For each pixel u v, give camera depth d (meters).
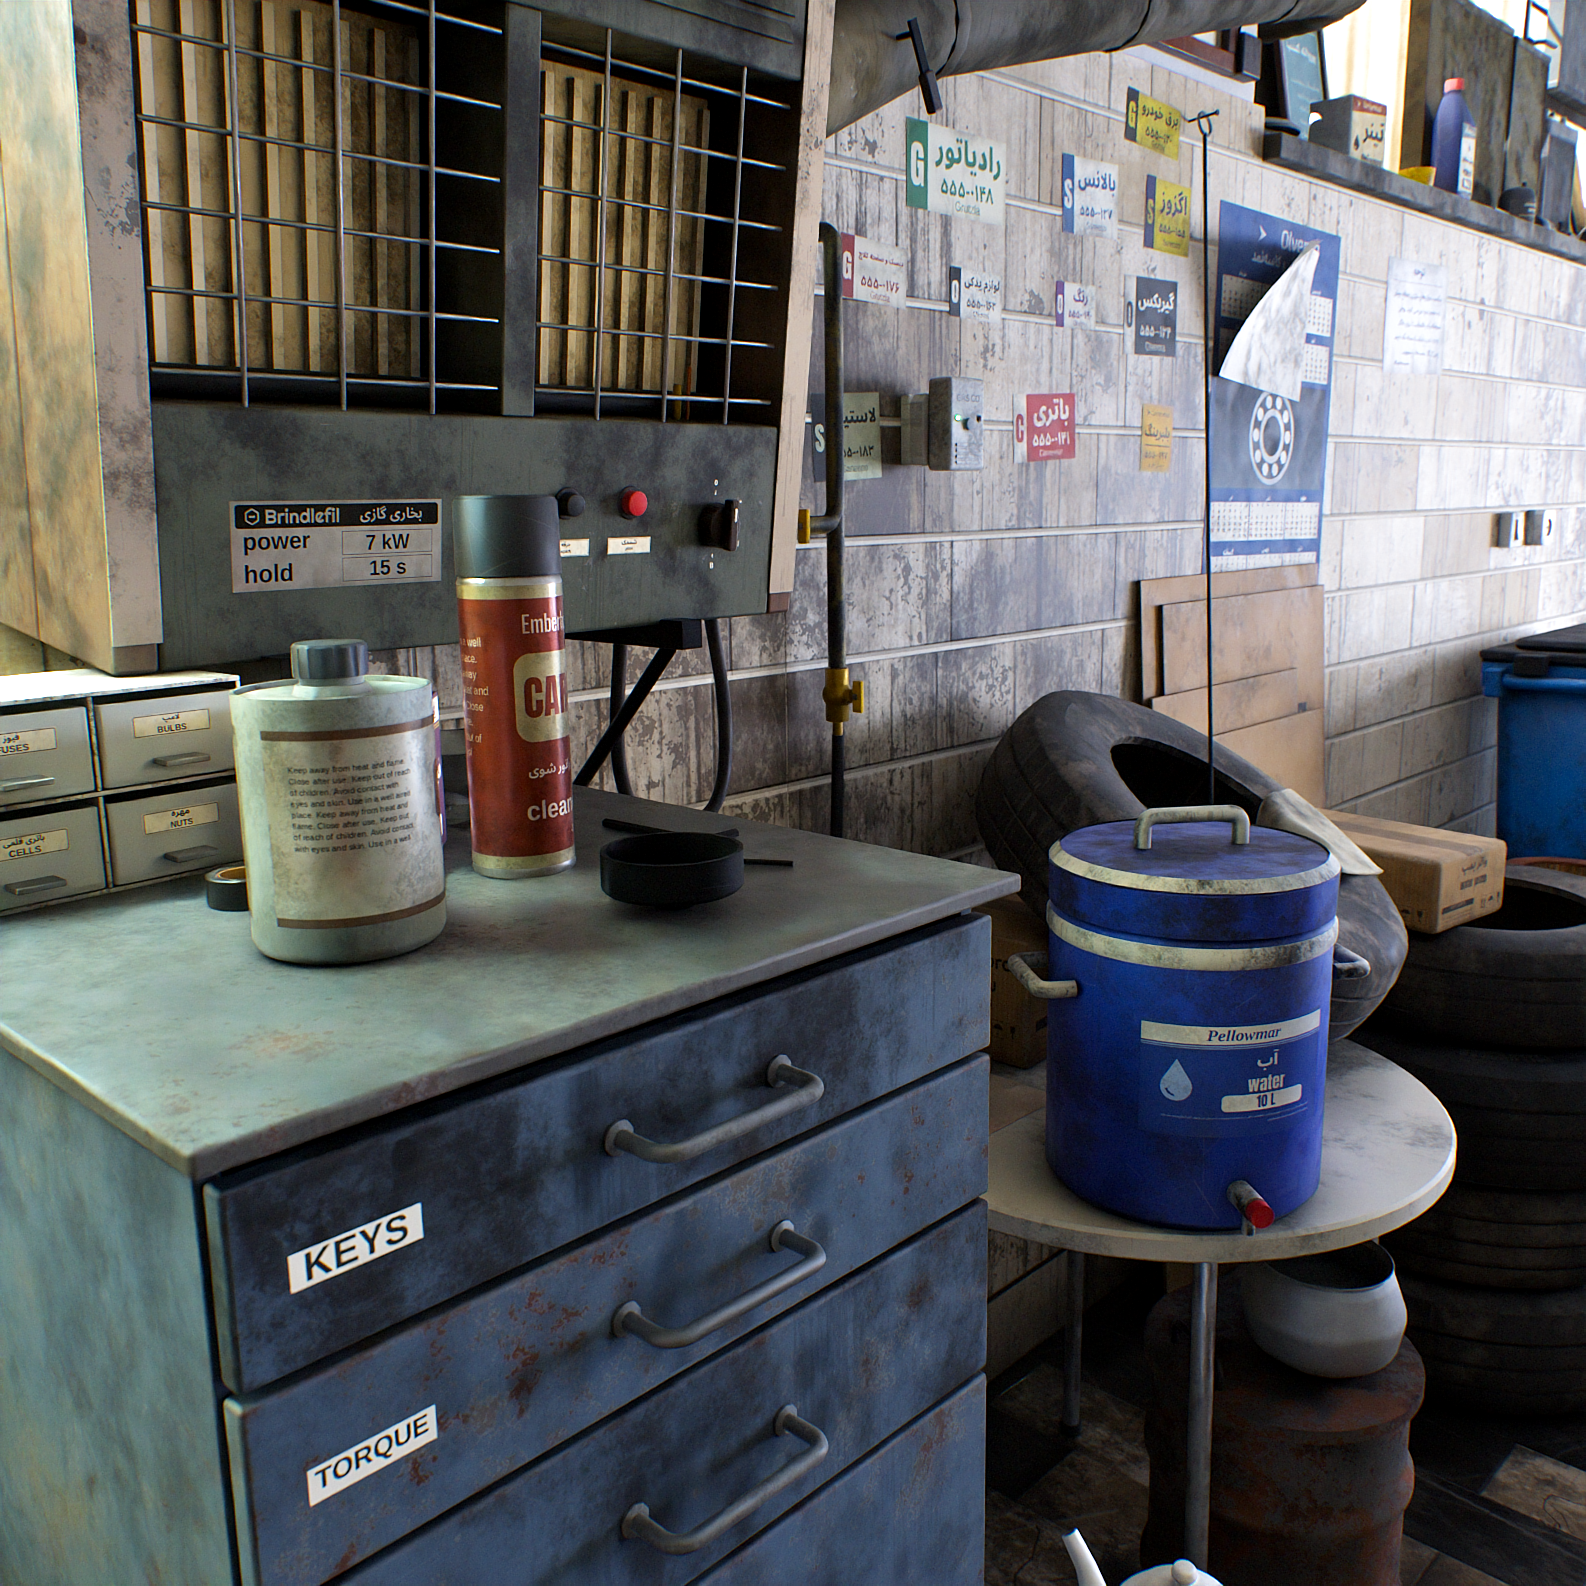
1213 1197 1.336
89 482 0.899
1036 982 1.368
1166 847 1.397
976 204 1.826
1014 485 1.961
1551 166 3.519
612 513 1.178
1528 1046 2.033
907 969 0.845
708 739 1.608
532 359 1.092
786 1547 0.831
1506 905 2.473
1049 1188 1.443
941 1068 0.898
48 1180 0.685
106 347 0.868
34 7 0.845
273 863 0.725
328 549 1.005
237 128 0.897
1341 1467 1.477
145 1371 0.631
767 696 1.667
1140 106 2.062
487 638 0.875
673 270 1.278
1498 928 2.482
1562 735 3.135
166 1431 0.624
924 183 1.750
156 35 0.855
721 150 1.288
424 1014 0.667
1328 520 2.679
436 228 1.105
